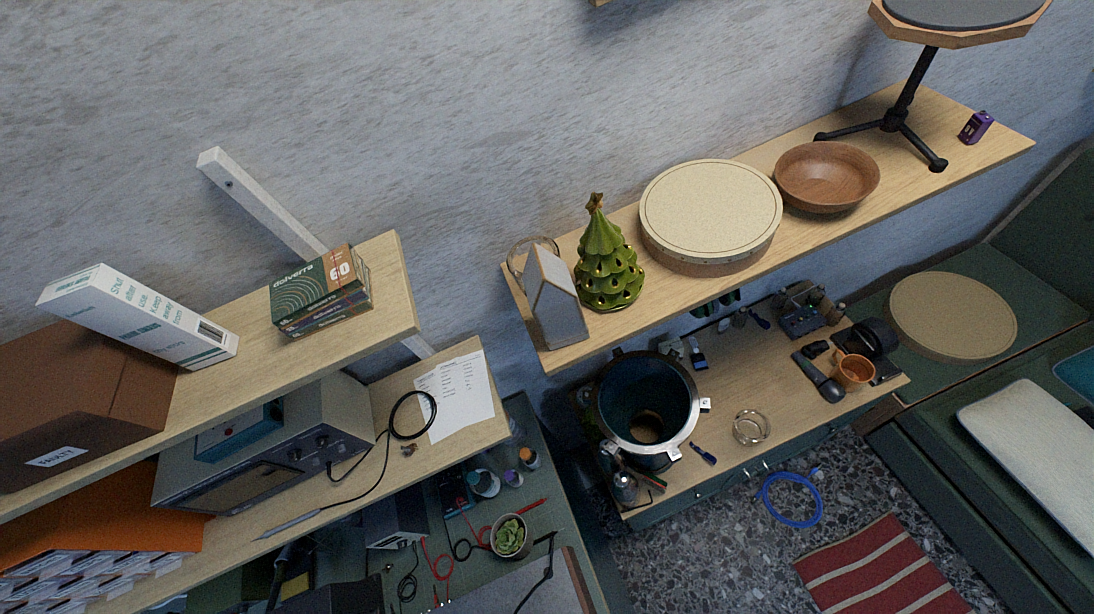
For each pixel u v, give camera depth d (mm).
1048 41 896
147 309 439
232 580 1017
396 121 520
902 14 556
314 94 465
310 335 524
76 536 600
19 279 497
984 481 1258
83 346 466
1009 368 1400
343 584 902
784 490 1704
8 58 360
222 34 399
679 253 641
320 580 1062
